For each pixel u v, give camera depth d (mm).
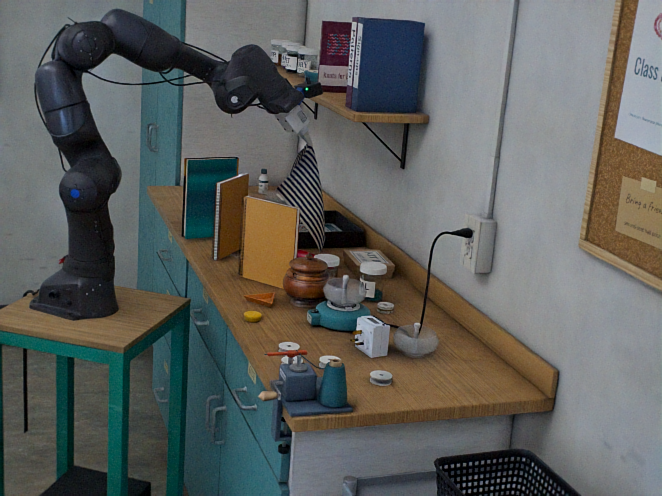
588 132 1871
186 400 2745
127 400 2370
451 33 2419
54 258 4441
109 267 2472
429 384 2014
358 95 2498
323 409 1845
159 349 3513
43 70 2330
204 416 2764
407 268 2664
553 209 1993
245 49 2494
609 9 1800
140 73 4326
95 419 3653
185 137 3506
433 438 2105
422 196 2601
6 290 4414
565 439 1967
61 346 2354
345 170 3166
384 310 2399
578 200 1907
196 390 2868
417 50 2522
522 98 2101
